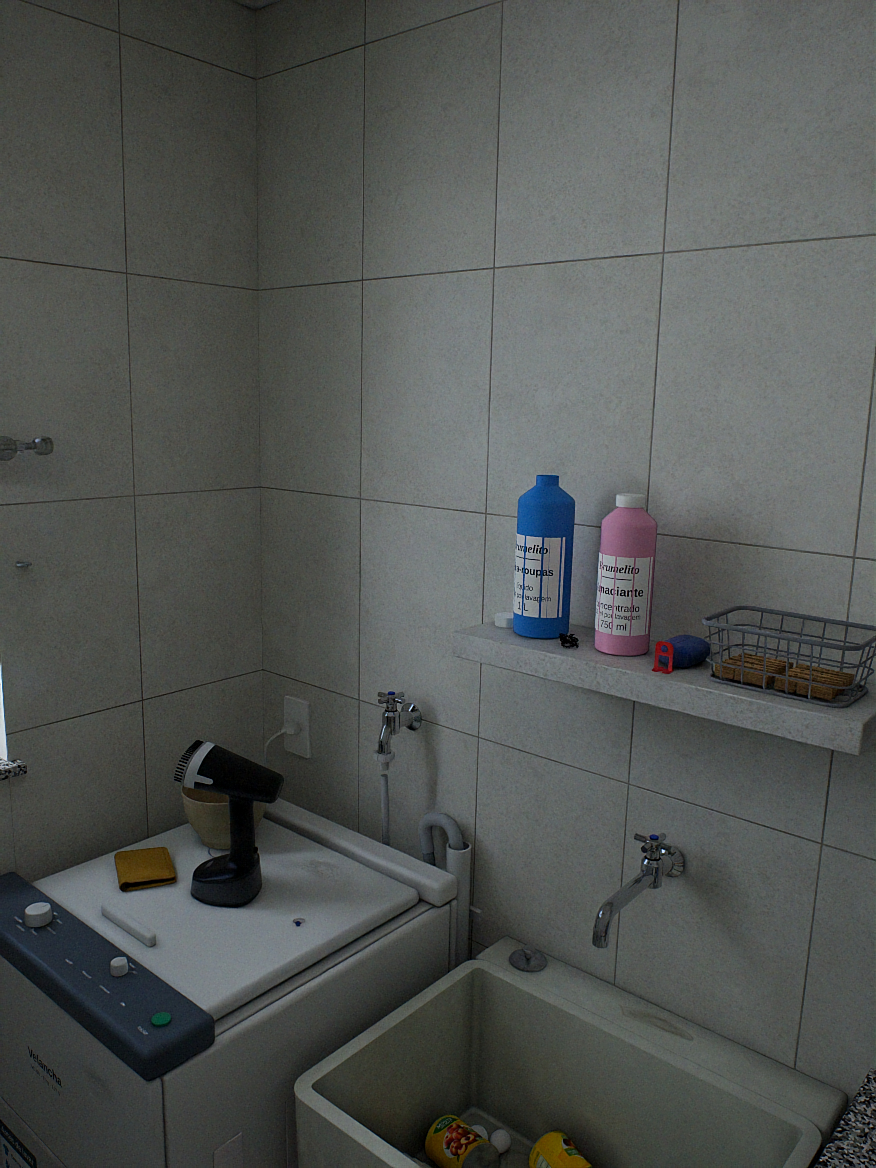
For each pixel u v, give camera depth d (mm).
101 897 1538
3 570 1558
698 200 1262
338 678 1869
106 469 1676
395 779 1800
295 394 1842
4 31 1432
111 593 1720
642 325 1340
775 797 1302
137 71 1610
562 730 1527
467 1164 1389
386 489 1714
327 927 1469
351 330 1719
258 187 1834
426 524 1661
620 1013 1444
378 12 1579
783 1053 1343
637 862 1465
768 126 1188
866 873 1232
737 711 1134
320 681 1906
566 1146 1424
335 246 1718
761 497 1260
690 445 1317
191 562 1846
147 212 1664
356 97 1637
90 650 1703
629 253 1338
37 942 1379
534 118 1410
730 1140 1285
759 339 1233
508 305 1486
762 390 1240
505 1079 1548
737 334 1251
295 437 1859
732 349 1259
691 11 1232
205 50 1705
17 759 1621
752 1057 1349
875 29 1092
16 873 1581
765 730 1114
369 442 1727
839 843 1251
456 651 1418
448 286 1559
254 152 1820
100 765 1753
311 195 1741
